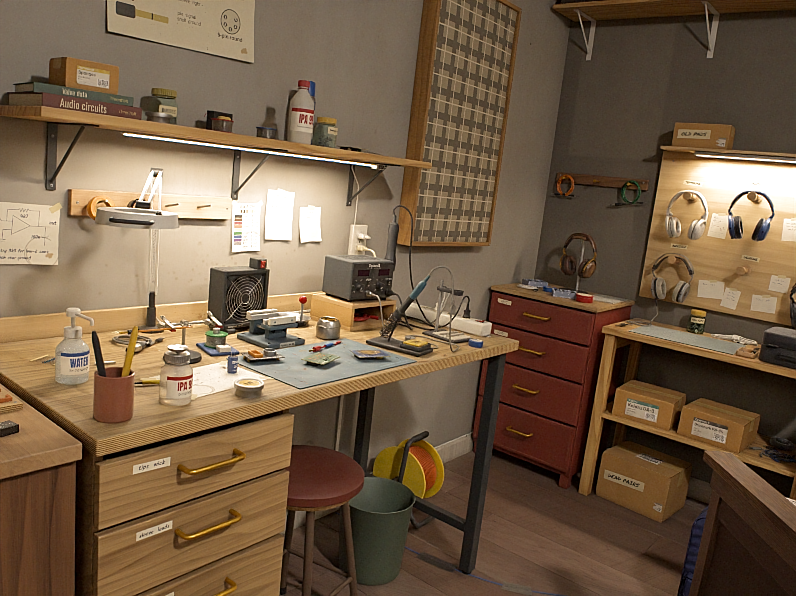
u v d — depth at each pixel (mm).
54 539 1012
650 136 2955
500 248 3060
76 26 1458
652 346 3012
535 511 2654
